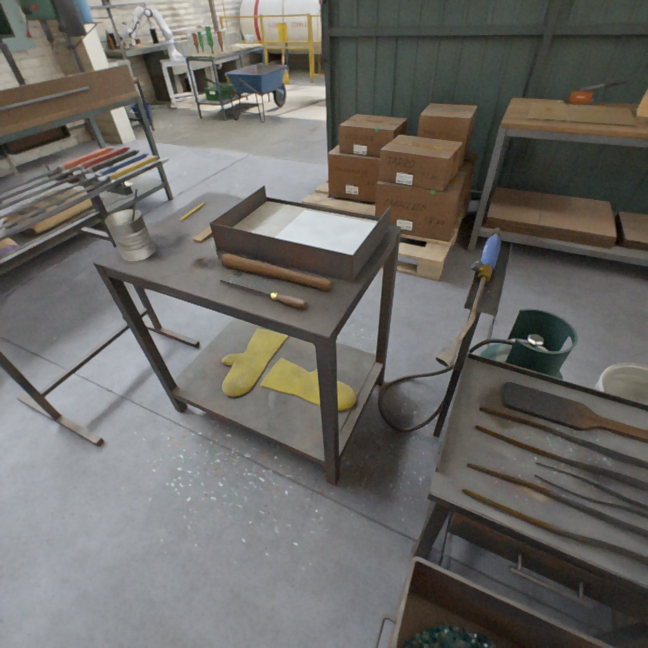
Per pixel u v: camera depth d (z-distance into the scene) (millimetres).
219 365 1621
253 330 1778
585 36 2203
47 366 1879
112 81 2589
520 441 914
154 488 1389
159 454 1491
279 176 3643
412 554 1188
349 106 3061
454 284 2233
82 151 4531
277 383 1521
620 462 864
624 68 2215
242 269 1012
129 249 1065
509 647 991
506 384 1024
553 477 845
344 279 975
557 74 2365
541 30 2240
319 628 1065
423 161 2086
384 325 1436
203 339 1975
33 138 2497
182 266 1061
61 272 2526
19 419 1647
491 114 2649
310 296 932
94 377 1811
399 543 1217
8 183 3830
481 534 849
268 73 4864
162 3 6163
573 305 2046
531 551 796
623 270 2262
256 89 4918
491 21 2346
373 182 2700
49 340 2023
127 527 1291
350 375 1547
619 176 2545
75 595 1150
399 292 2200
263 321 900
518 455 887
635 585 698
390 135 2469
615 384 1332
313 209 1236
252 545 1232
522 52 2373
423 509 1292
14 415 1664
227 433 1548
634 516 778
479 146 2820
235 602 1119
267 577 1163
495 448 903
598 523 771
